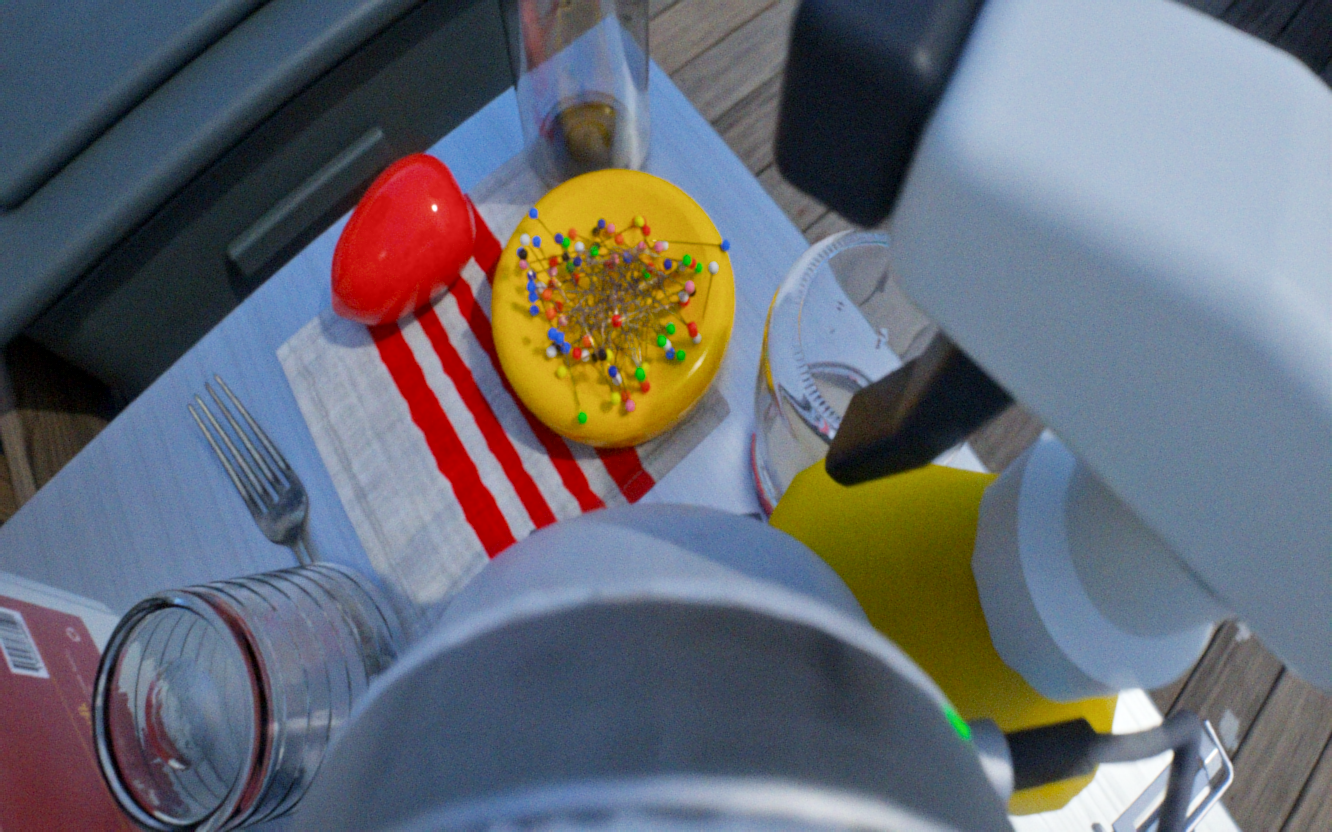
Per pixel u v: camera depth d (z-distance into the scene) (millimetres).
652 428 283
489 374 317
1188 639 81
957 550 112
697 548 92
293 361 321
